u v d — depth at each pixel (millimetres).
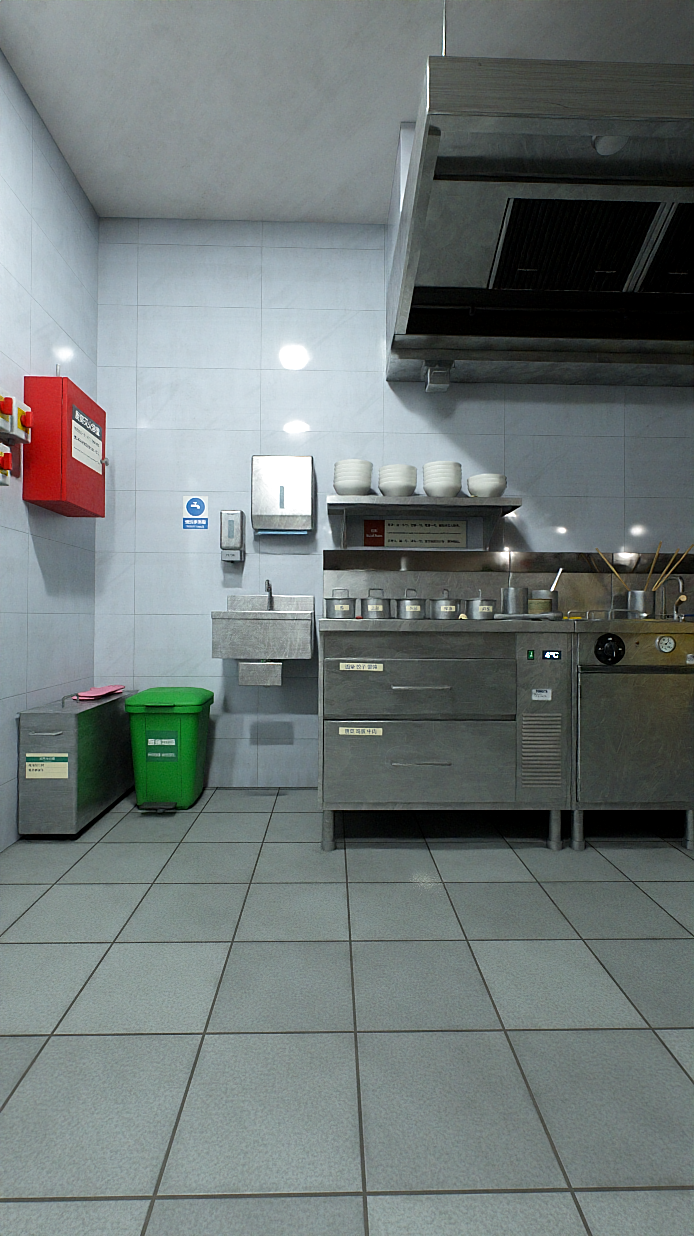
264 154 2241
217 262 2611
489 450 2639
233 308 2612
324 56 1847
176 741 2254
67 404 1986
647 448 2658
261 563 2609
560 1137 855
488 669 1881
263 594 2608
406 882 1674
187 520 2600
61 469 1985
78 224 2394
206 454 2605
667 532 2659
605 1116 892
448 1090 939
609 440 2654
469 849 1917
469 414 2637
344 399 2623
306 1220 735
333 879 1690
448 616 2236
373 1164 811
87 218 2480
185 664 2597
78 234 2394
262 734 2605
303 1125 872
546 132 1550
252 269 2615
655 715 1893
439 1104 911
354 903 1549
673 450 2661
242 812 2261
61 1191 769
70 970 1247
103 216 2596
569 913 1506
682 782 1894
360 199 2478
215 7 1701
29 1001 1146
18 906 1519
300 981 1216
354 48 1820
